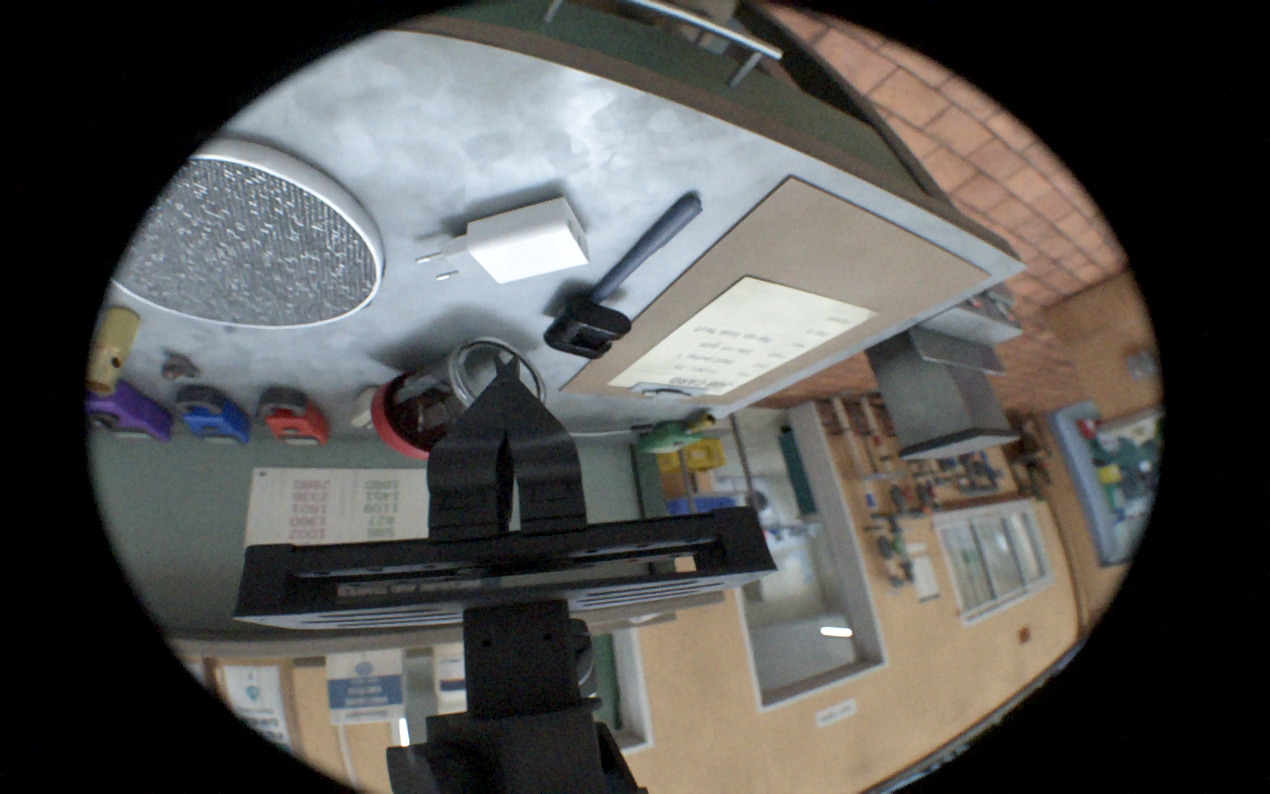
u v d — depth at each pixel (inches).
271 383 15.44
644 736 70.16
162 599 16.50
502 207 8.86
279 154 6.61
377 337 13.30
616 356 16.08
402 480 23.54
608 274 11.49
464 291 11.56
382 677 16.87
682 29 23.28
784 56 18.80
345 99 5.97
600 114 6.96
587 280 11.65
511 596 4.18
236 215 7.28
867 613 102.67
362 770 51.39
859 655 102.21
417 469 24.11
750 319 14.27
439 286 11.22
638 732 71.98
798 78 18.12
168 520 18.09
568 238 8.68
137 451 18.54
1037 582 136.64
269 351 13.24
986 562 129.38
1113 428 67.87
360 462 23.10
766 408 128.08
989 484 148.18
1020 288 71.30
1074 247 58.85
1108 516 172.25
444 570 5.59
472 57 5.67
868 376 109.62
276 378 15.10
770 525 258.46
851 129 12.79
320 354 13.86
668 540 5.23
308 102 5.85
